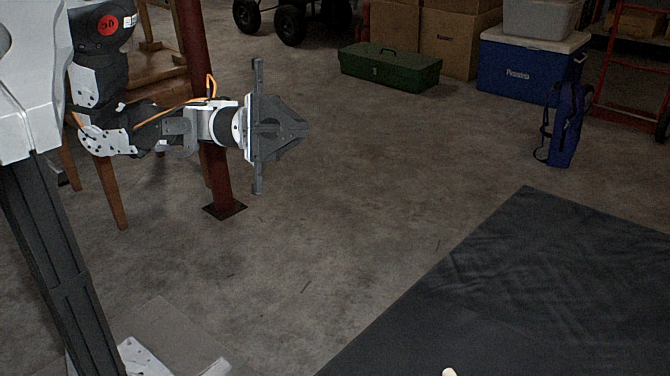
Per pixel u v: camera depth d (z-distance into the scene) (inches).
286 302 73.60
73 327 32.45
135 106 31.96
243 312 72.25
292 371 63.64
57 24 8.41
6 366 65.76
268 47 174.35
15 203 27.34
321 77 148.77
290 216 91.31
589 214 36.88
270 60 162.94
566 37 123.19
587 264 32.46
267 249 83.78
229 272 79.39
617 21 109.22
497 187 96.93
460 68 141.65
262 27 195.54
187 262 81.72
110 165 83.34
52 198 28.74
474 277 31.81
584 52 125.97
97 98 30.48
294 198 96.12
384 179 100.69
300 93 139.13
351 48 148.60
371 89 139.82
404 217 89.91
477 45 138.43
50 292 30.44
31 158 27.56
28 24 7.45
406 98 133.84
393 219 89.52
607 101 128.02
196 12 74.71
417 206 92.58
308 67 156.28
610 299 29.88
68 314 32.31
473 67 141.08
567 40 121.23
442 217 89.53
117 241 86.91
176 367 41.71
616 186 95.86
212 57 167.41
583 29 161.93
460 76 142.68
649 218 87.29
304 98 136.13
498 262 32.90
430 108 128.07
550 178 98.96
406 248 82.80
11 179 27.15
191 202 96.16
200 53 77.56
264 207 93.96
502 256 33.37
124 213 88.48
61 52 8.59
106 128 31.63
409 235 85.60
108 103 31.89
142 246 85.54
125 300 75.03
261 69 26.58
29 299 75.88
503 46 126.57
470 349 27.21
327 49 170.37
